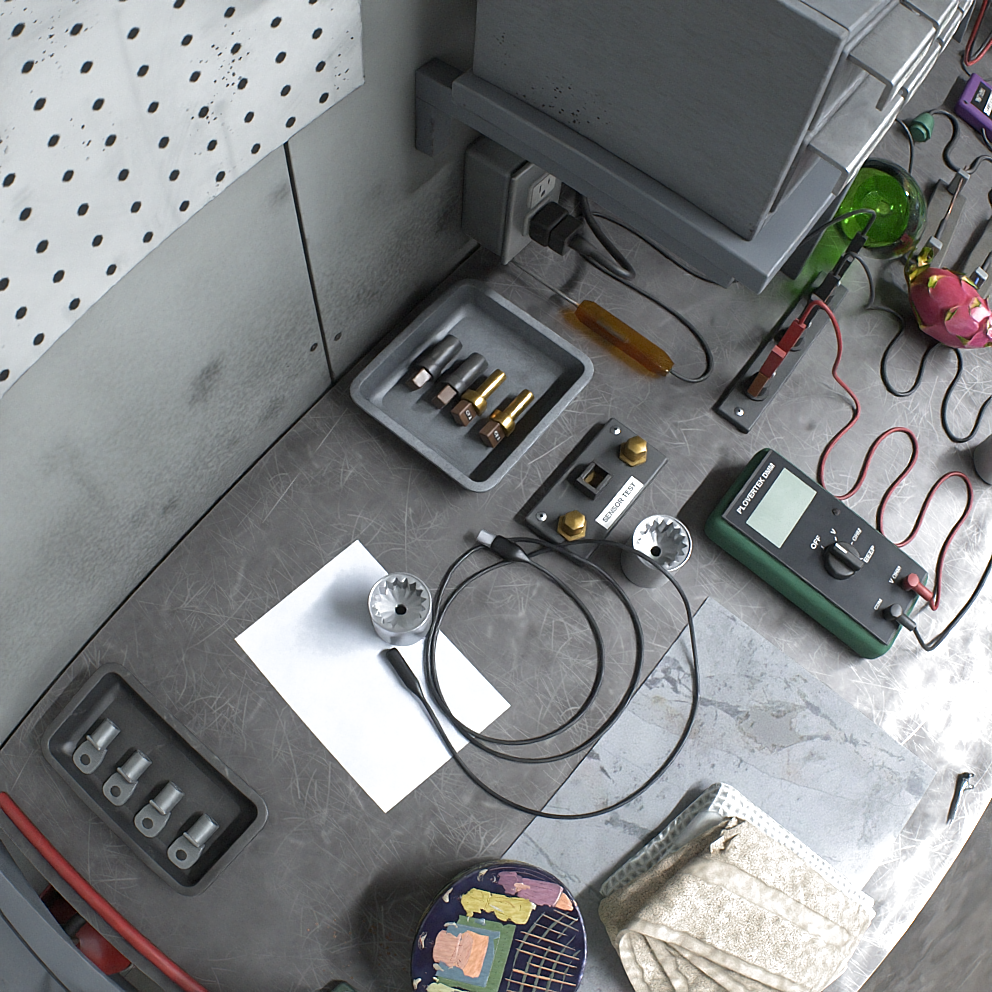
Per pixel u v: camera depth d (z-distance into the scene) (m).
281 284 0.591
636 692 0.675
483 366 0.753
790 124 0.385
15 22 0.234
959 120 0.971
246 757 0.637
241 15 0.351
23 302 0.361
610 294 0.809
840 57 0.344
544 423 0.722
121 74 0.316
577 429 0.756
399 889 0.607
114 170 0.357
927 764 0.659
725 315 0.810
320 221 0.577
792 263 0.814
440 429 0.744
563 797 0.640
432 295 0.797
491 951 0.536
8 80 0.259
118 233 0.390
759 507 0.692
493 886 0.554
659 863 0.592
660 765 0.653
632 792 0.644
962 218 0.893
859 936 0.583
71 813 0.605
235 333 0.583
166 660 0.660
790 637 0.698
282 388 0.691
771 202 0.442
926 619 0.709
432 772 0.643
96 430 0.513
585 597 0.701
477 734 0.651
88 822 0.604
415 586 0.659
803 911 0.566
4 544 0.492
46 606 0.581
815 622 0.703
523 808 0.632
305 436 0.739
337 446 0.737
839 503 0.698
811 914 0.567
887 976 1.348
